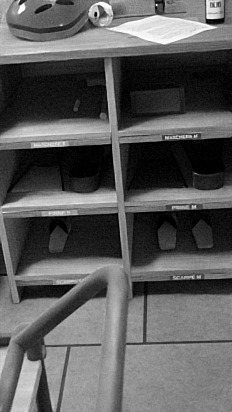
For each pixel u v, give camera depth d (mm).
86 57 1938
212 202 2169
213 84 2368
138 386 2003
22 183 2358
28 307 2391
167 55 2560
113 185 2296
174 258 2371
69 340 2214
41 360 997
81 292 838
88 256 2430
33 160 2478
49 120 2198
